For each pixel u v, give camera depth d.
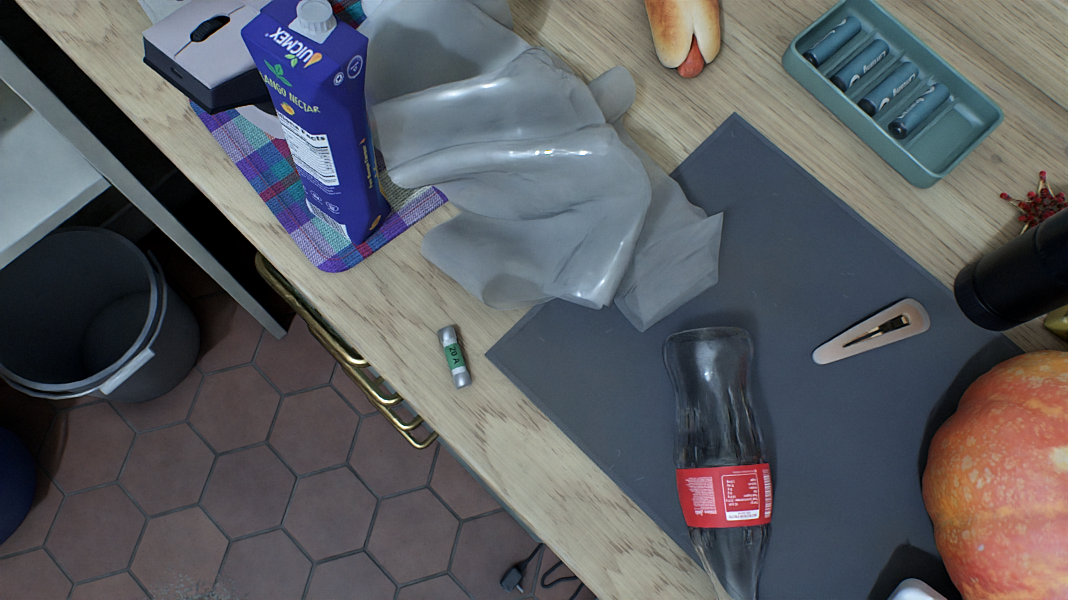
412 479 1.295
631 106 0.499
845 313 0.458
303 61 0.306
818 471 0.428
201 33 0.392
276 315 1.371
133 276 1.303
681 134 0.494
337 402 1.328
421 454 1.309
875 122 0.479
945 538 0.375
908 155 0.474
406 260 0.458
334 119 0.335
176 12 0.403
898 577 0.413
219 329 1.358
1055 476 0.339
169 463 1.282
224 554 1.244
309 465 1.293
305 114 0.329
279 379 1.335
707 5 0.481
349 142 0.354
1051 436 0.347
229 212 0.462
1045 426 0.351
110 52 0.492
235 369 1.337
